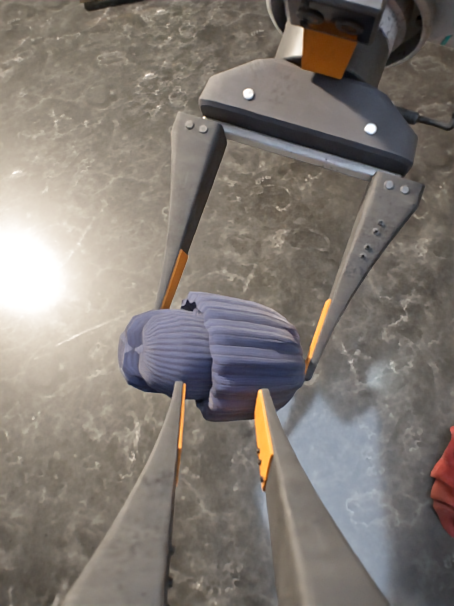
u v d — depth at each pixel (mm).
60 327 492
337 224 532
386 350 469
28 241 538
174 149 273
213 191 558
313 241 524
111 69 651
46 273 520
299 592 137
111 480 427
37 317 498
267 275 509
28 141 601
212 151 272
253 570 394
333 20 211
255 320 250
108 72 649
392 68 632
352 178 558
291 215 540
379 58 263
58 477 430
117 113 616
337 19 209
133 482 426
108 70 650
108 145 594
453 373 457
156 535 146
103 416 452
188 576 393
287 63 262
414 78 623
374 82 266
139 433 444
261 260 517
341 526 405
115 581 131
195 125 272
